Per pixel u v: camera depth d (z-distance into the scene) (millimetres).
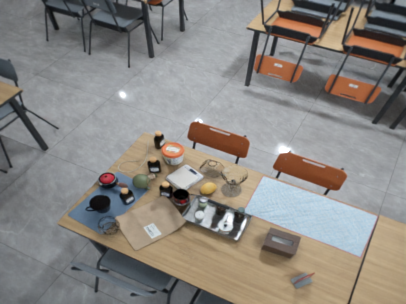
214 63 3680
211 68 3629
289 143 3025
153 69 3601
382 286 1585
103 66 3616
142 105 3277
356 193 2727
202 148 2973
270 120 3189
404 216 2611
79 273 2308
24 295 2217
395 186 2774
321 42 2729
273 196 1862
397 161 2927
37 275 2295
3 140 2988
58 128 3071
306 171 2007
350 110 3288
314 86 3486
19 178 2755
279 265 1635
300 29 2810
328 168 1928
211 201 1620
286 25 2843
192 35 3984
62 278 2286
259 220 1775
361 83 2725
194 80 3508
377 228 1760
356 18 2698
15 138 3004
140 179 1807
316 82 3524
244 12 4305
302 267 1631
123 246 1678
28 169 2809
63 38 3904
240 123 3159
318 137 3074
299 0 2978
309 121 3190
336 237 1725
